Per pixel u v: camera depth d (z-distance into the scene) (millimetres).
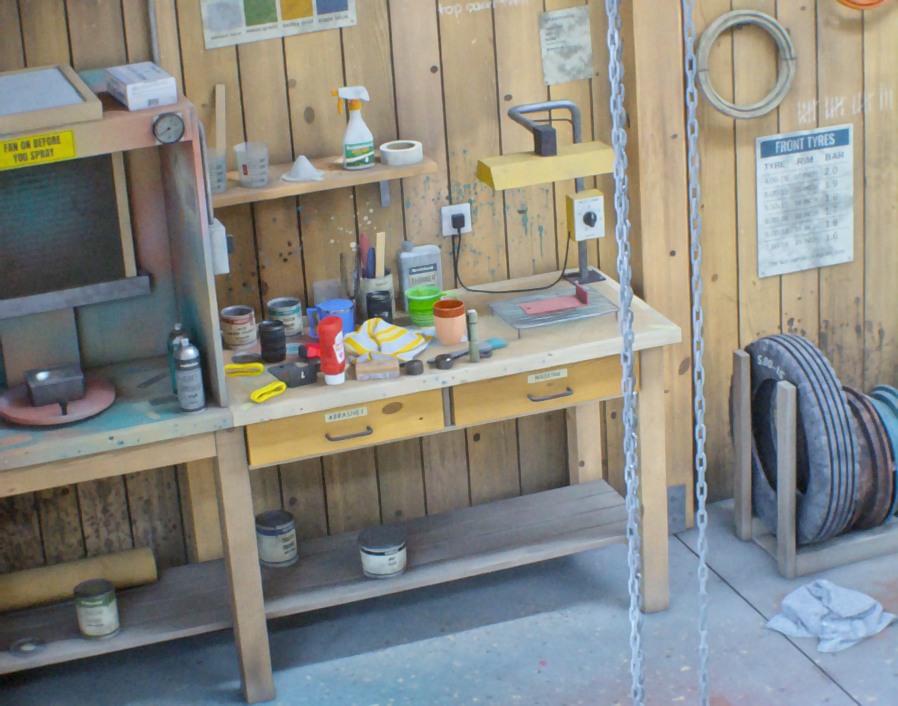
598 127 5930
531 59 5793
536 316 5555
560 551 5756
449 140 5791
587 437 6112
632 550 3319
